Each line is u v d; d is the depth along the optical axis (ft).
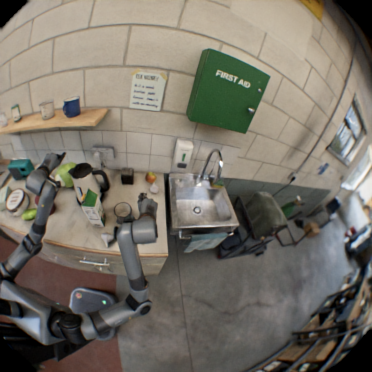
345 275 4.201
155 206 1.761
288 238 6.272
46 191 1.089
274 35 1.219
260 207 3.598
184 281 4.132
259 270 4.783
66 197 2.221
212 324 3.092
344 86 1.514
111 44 1.303
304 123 2.633
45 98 1.544
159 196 2.840
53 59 1.095
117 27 1.104
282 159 3.533
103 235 1.840
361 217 6.491
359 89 1.311
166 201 4.246
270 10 0.811
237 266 4.833
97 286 3.254
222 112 2.028
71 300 2.145
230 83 1.683
